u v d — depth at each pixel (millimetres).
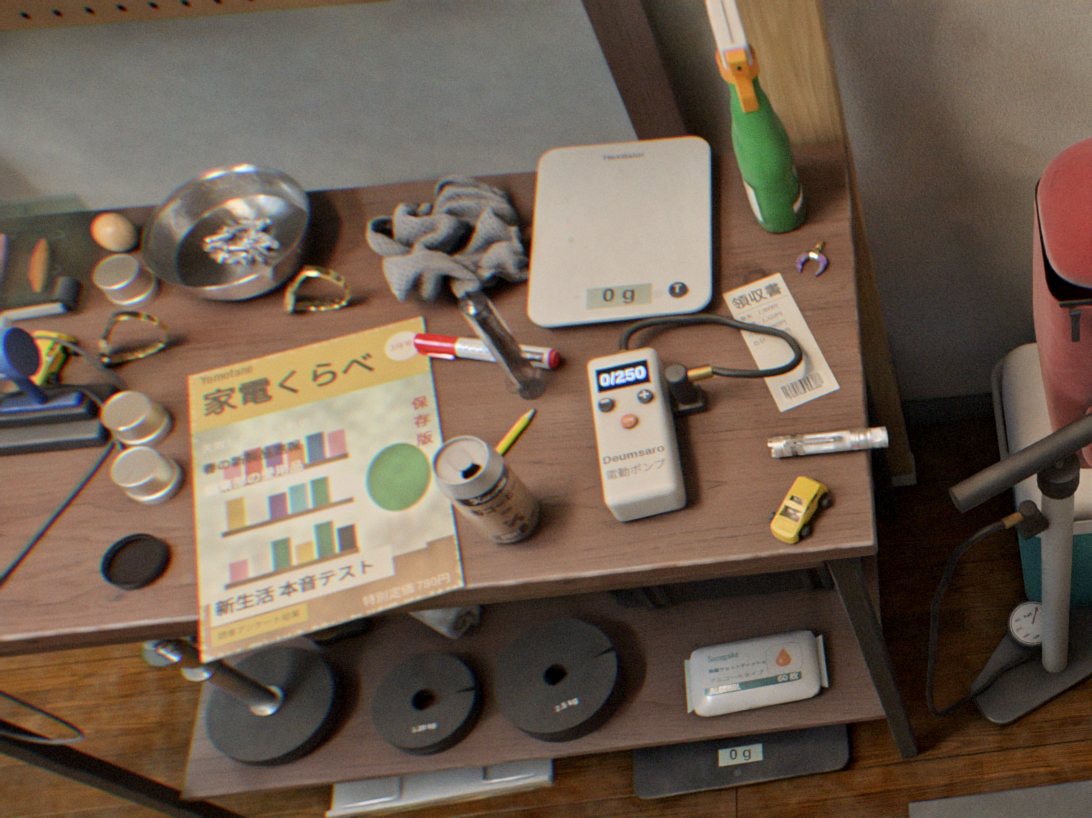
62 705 1703
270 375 1083
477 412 1072
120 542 1004
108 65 1139
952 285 1631
